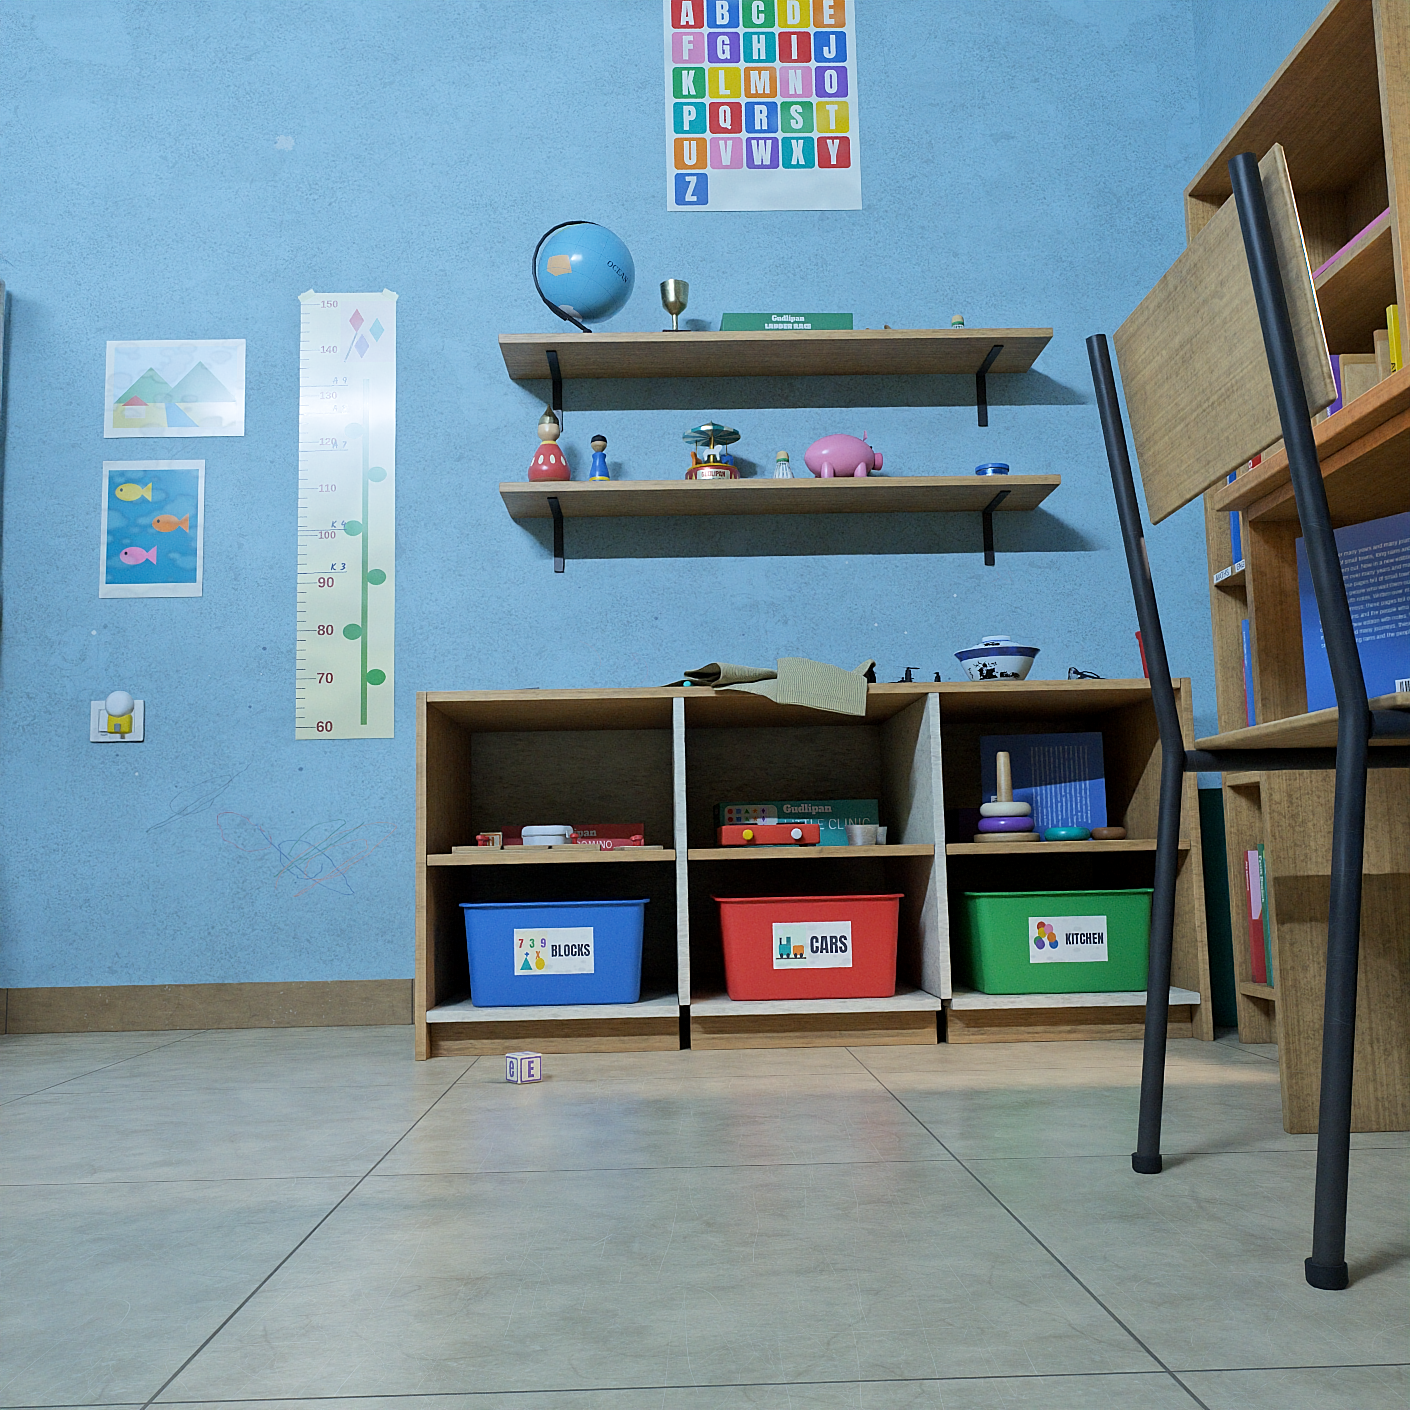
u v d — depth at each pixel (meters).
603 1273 1.055
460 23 3.050
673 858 2.299
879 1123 1.633
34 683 2.857
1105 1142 1.497
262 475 2.920
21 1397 0.828
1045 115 3.056
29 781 2.833
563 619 2.899
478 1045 2.300
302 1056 2.338
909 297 3.000
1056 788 2.565
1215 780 2.891
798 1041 2.313
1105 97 3.065
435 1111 1.778
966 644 2.913
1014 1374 0.831
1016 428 2.971
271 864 2.825
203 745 2.850
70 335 2.946
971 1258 1.073
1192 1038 2.325
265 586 2.892
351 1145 1.569
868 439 2.960
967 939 2.437
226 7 3.041
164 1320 0.965
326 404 2.939
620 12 3.062
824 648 2.904
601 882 2.828
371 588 2.895
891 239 3.014
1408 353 1.714
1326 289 1.946
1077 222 3.029
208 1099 1.911
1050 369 2.988
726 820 2.619
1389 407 1.253
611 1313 0.960
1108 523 2.951
